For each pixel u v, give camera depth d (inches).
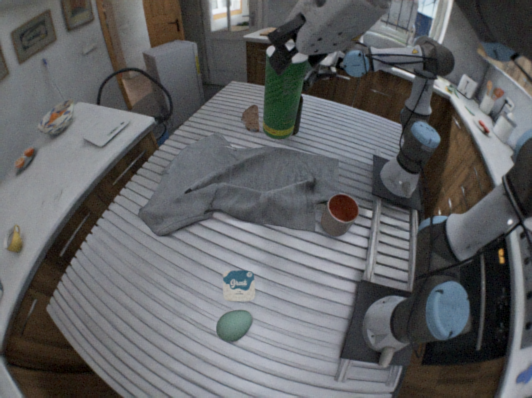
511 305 10.21
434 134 16.60
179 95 78.44
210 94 106.00
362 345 12.39
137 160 29.31
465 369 12.24
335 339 13.76
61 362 16.07
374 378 11.18
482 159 28.17
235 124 31.20
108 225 20.01
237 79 105.48
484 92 45.48
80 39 54.28
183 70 72.44
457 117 42.22
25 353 8.87
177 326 14.34
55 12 34.68
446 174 45.10
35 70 40.52
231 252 19.41
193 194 22.11
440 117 52.72
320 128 30.89
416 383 20.84
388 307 12.14
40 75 43.98
